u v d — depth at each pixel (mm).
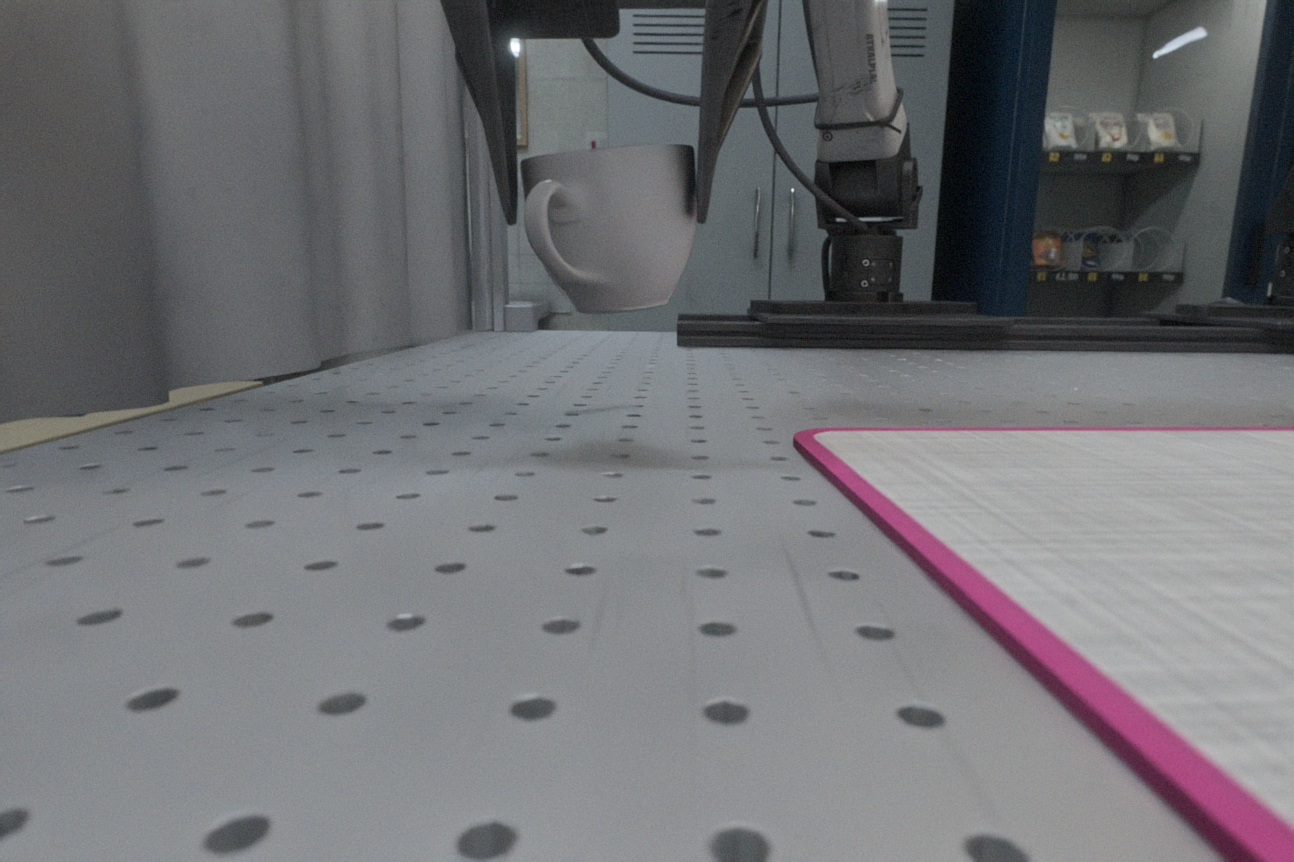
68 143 301
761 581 148
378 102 581
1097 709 99
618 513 190
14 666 114
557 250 268
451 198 726
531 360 533
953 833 81
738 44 241
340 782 88
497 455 250
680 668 115
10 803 84
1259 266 2033
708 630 131
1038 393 401
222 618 130
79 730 98
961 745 96
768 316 631
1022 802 86
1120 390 415
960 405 360
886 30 597
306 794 86
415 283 704
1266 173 2011
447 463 239
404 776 89
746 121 2092
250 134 418
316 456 246
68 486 209
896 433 276
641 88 579
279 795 86
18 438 933
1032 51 1953
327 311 524
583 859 77
